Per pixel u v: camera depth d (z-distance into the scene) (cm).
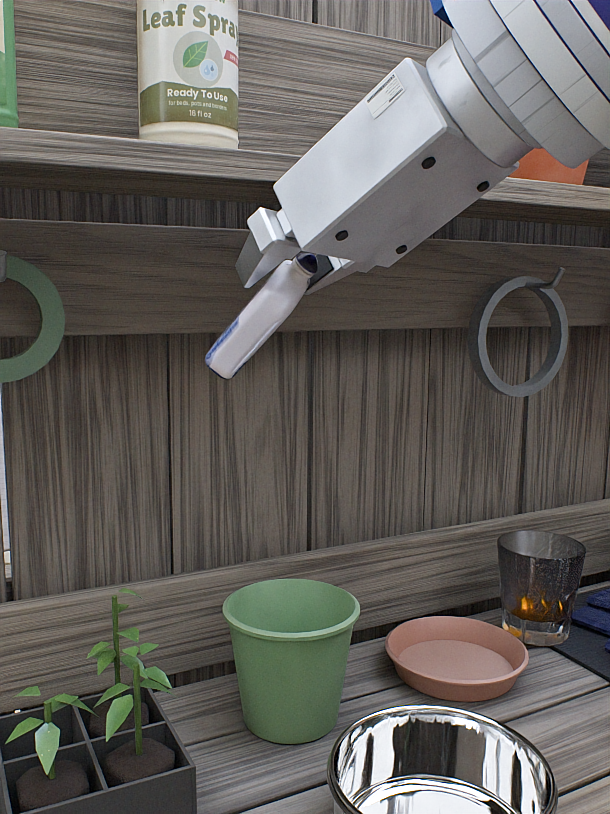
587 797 50.9
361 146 31.6
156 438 69.7
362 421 79.8
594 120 27.3
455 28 27.5
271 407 74.7
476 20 26.9
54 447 65.4
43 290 53.5
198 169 47.3
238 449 73.7
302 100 64.5
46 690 61.7
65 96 55.7
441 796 50.9
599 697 63.7
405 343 80.9
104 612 63.1
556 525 87.1
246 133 62.6
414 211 34.6
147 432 69.2
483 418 87.8
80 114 56.3
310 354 76.5
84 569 68.3
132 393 68.0
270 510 76.4
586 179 81.3
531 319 80.9
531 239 87.2
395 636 70.7
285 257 35.8
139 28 49.7
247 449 74.2
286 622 64.0
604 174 82.4
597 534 90.8
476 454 88.1
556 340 78.3
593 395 95.7
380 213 33.5
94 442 67.0
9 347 62.5
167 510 71.2
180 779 45.7
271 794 51.1
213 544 74.0
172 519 71.7
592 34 25.1
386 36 74.3
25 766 46.6
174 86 48.8
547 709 61.9
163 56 48.6
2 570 64.7
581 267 83.2
